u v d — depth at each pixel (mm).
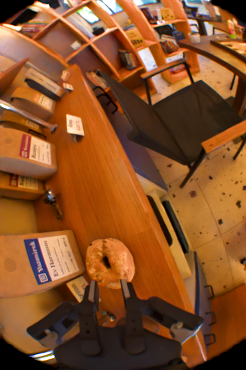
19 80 469
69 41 542
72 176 263
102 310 171
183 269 442
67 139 302
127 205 190
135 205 183
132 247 173
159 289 138
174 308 58
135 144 618
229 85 776
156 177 636
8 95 369
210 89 519
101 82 953
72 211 246
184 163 560
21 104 291
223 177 802
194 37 261
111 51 770
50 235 185
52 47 524
